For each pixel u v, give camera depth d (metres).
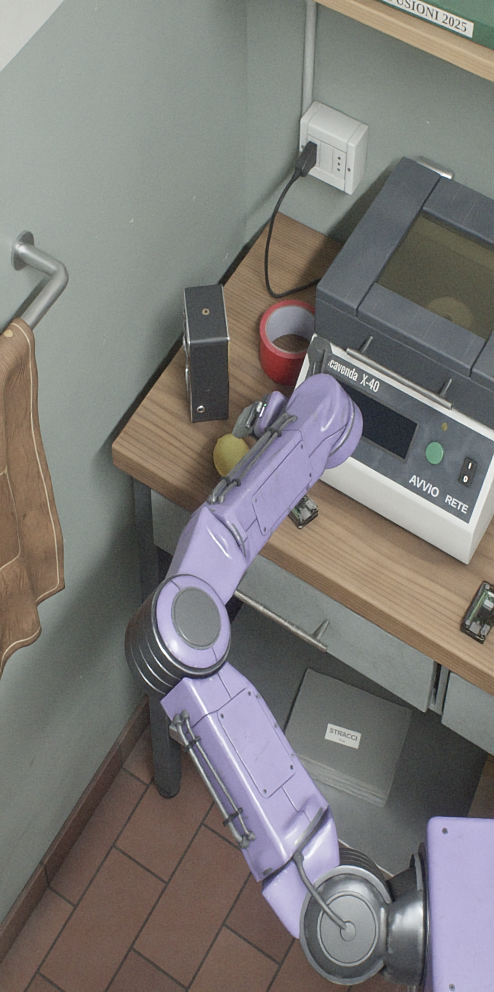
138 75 1.948
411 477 1.964
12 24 1.648
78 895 2.701
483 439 1.924
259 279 2.284
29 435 1.851
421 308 1.925
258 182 2.377
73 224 1.935
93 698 2.606
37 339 1.959
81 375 2.112
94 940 2.655
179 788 2.804
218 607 1.492
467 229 2.003
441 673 2.015
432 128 2.101
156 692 1.496
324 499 2.060
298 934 1.441
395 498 1.985
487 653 1.926
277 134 2.288
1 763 2.349
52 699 2.442
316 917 1.430
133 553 2.531
